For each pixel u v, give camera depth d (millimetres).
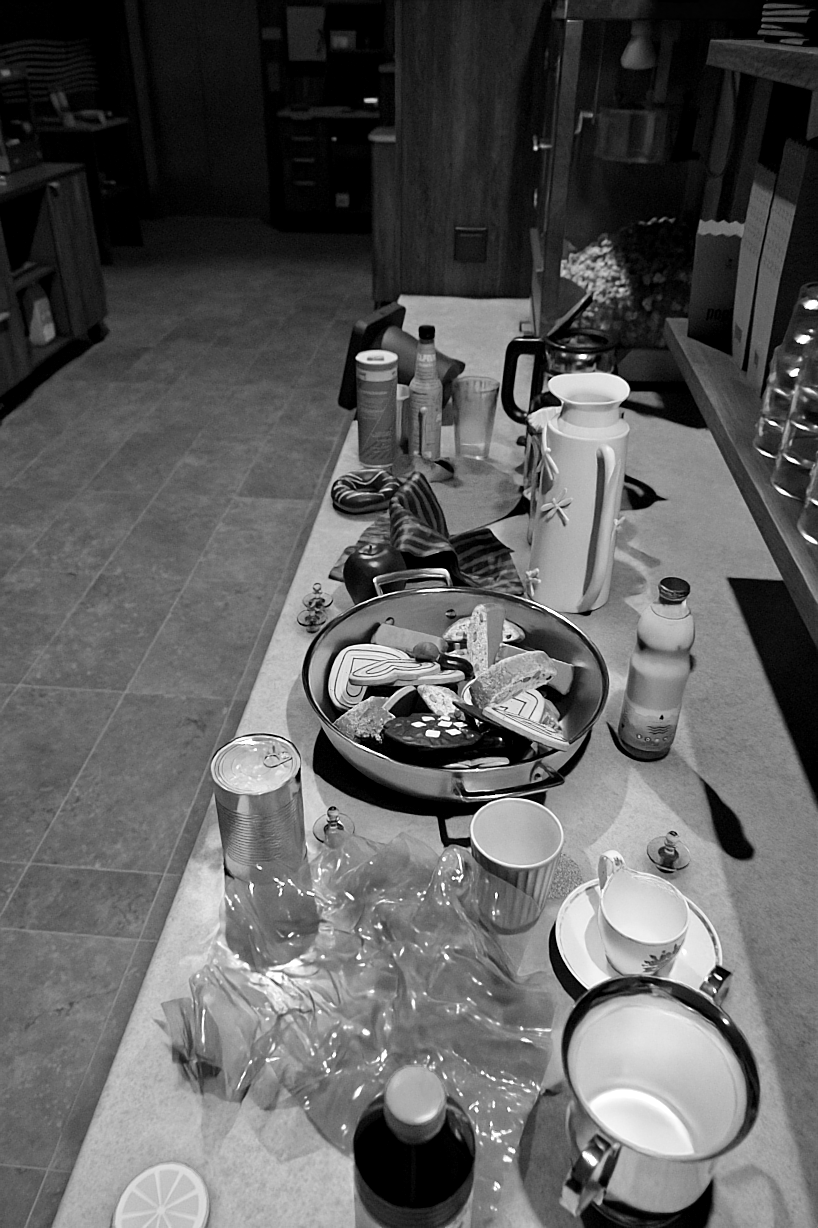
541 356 1448
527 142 2261
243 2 7382
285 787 754
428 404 1481
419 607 1077
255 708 1008
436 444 1527
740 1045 558
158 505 3460
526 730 806
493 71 2186
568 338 1484
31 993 1738
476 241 2378
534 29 2133
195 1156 613
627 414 1755
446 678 918
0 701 2473
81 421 4165
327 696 987
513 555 1295
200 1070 663
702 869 821
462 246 2391
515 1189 597
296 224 7758
